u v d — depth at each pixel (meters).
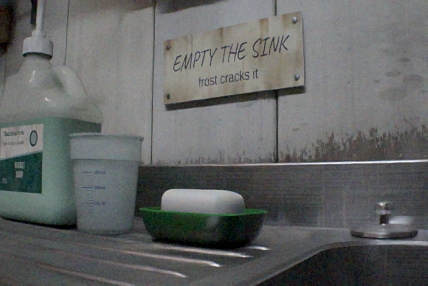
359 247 0.368
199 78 0.587
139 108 0.646
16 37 0.829
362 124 0.481
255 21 0.550
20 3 0.831
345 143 0.490
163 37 0.632
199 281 0.221
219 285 0.213
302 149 0.516
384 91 0.470
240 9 0.571
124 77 0.666
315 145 0.508
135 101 0.651
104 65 0.690
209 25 0.593
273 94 0.540
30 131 0.511
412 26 0.457
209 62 0.580
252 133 0.551
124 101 0.663
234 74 0.560
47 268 0.266
